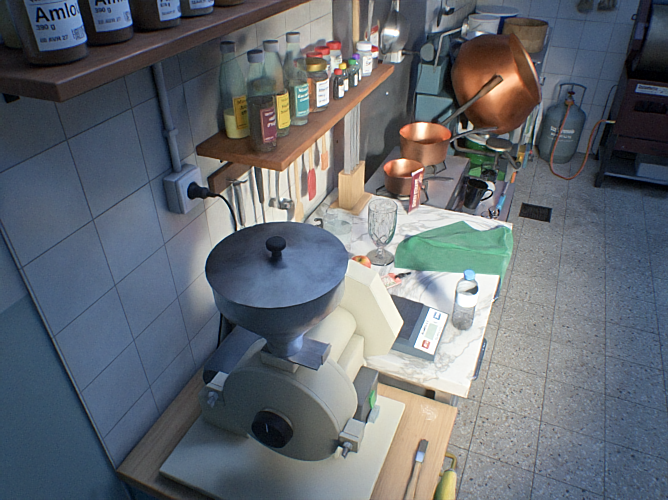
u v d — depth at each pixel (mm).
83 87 556
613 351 2429
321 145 1750
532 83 2451
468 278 1224
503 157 2763
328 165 1852
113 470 1111
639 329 2547
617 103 3561
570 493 1863
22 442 862
